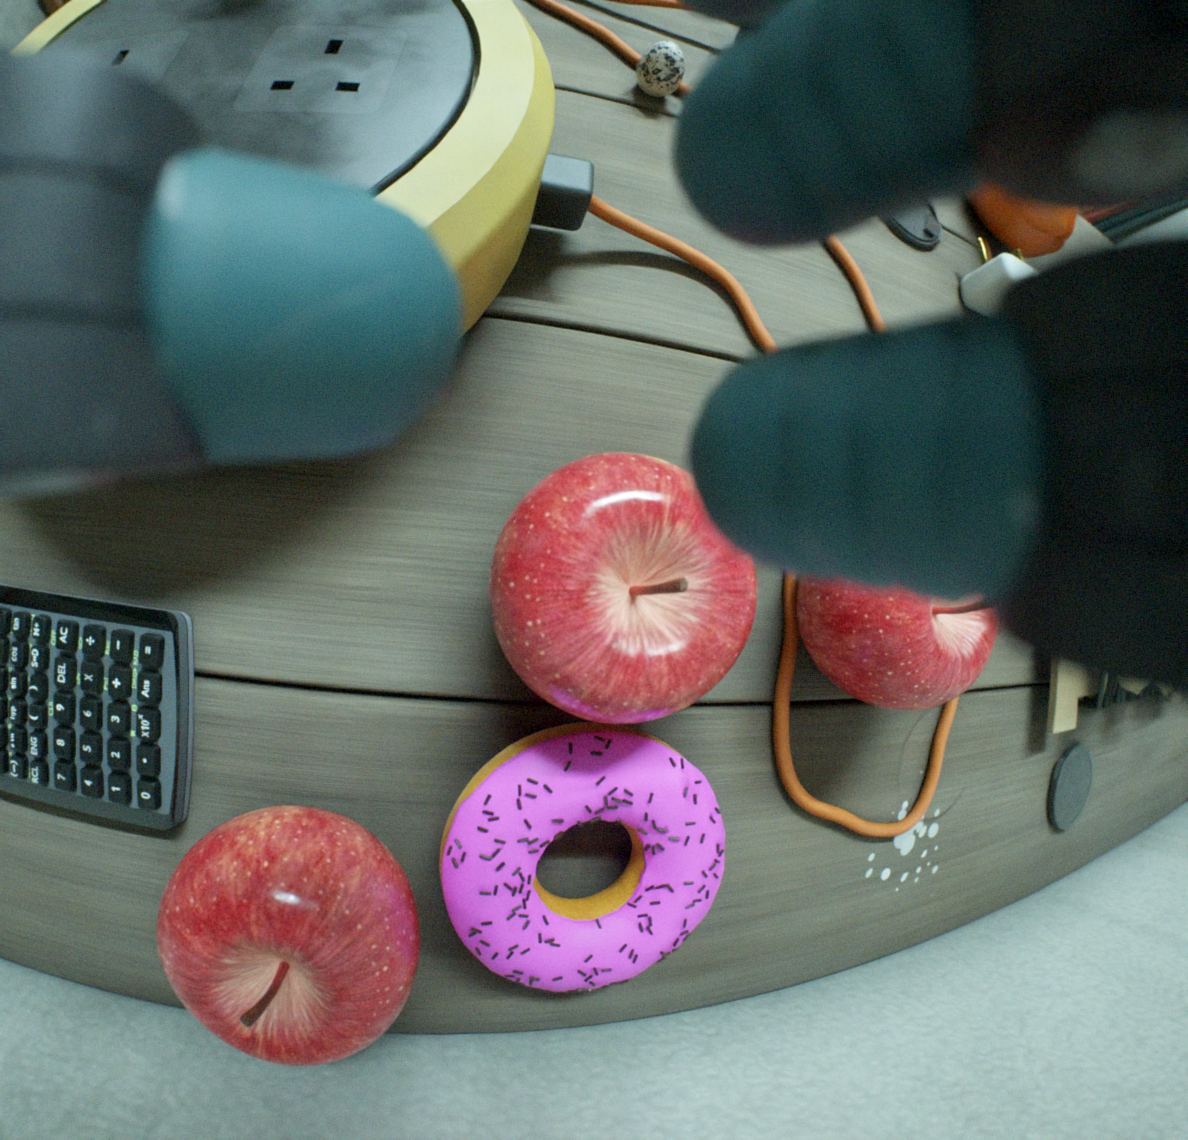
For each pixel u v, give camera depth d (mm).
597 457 150
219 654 169
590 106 226
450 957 175
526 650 135
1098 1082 98
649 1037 181
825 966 210
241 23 118
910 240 265
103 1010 132
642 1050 172
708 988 196
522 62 138
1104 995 144
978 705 244
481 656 191
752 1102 139
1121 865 258
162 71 111
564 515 134
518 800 155
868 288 244
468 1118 131
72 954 137
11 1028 100
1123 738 286
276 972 110
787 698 209
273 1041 100
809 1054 161
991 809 243
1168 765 309
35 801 143
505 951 149
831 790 218
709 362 223
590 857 192
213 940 100
